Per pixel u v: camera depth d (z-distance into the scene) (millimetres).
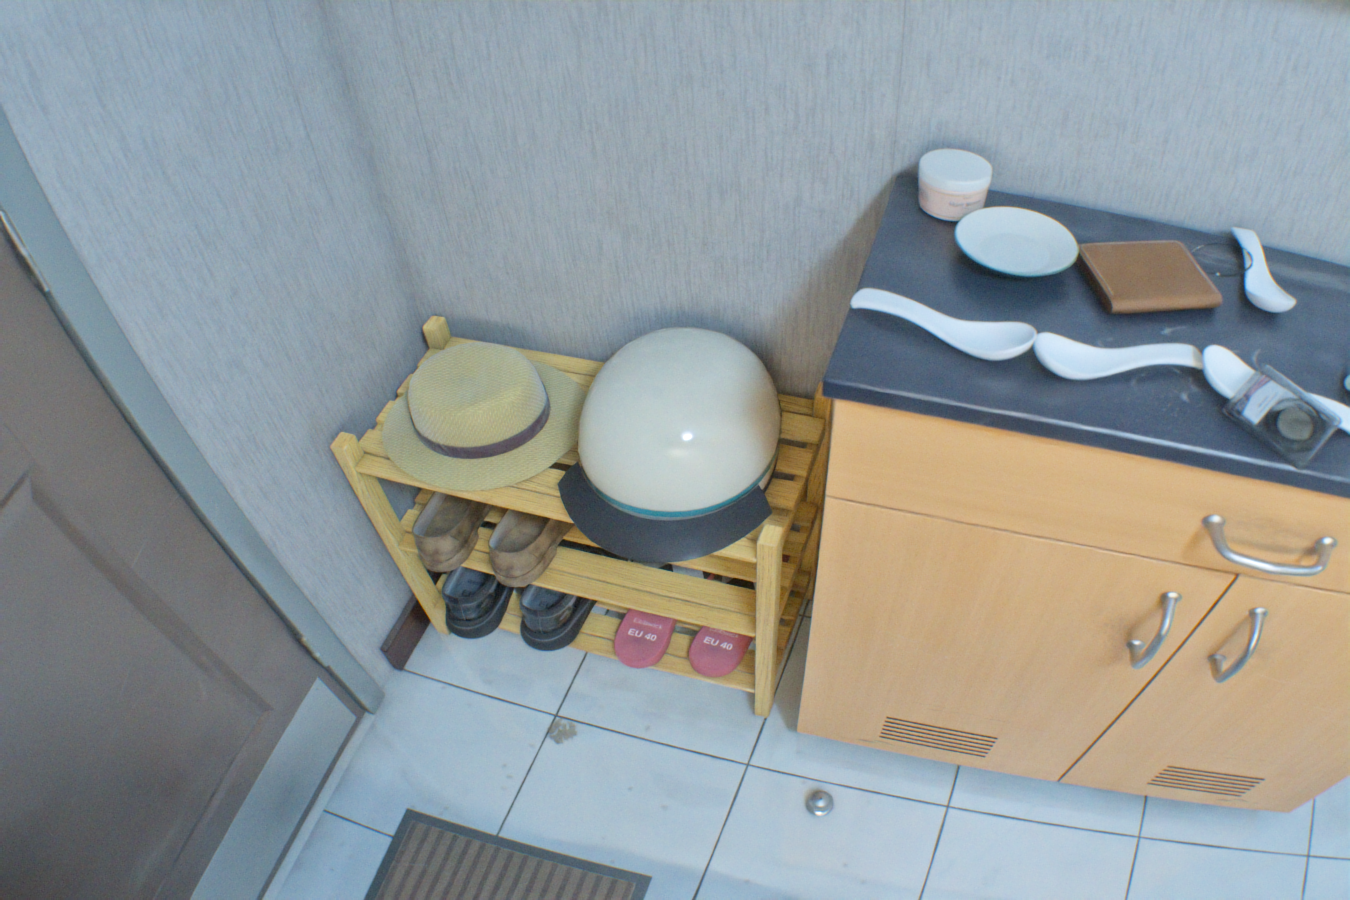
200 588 1049
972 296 812
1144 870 1233
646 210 1114
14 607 771
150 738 989
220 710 1118
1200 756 1113
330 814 1370
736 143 1000
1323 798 1266
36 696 807
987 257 837
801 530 1370
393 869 1301
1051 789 1348
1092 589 886
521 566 1279
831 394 763
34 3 619
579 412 1254
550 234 1190
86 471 843
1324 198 807
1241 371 725
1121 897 1208
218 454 1037
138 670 959
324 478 1257
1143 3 727
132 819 963
